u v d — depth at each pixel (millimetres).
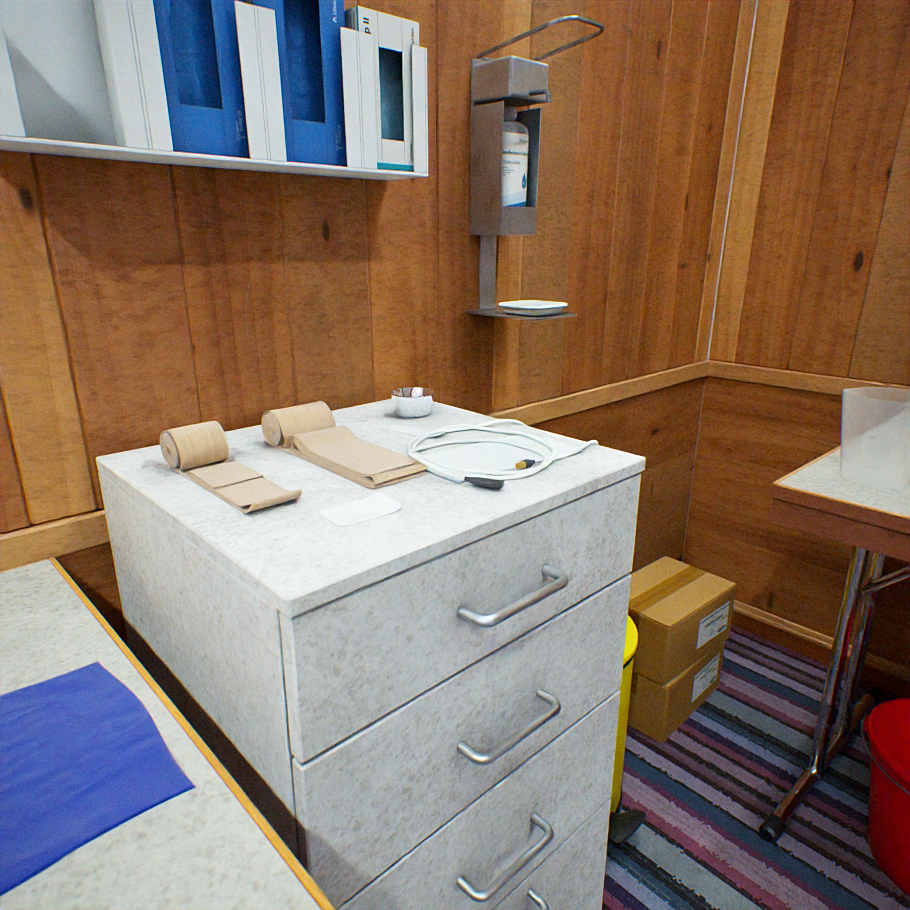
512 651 733
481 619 635
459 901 777
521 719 778
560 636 794
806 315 1700
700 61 1539
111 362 837
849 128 1554
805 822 1360
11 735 541
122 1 676
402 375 1159
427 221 1118
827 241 1632
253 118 787
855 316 1623
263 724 599
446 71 1075
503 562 684
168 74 732
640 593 1594
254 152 797
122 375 849
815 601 1841
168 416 901
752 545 1937
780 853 1293
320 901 408
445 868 742
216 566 601
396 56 933
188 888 416
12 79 632
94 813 468
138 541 767
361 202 1024
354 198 1014
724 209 1773
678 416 1876
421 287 1142
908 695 1714
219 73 766
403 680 622
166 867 430
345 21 873
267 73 786
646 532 1910
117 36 680
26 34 709
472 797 746
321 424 876
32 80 720
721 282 1838
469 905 794
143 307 847
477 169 1141
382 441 890
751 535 1933
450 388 1246
